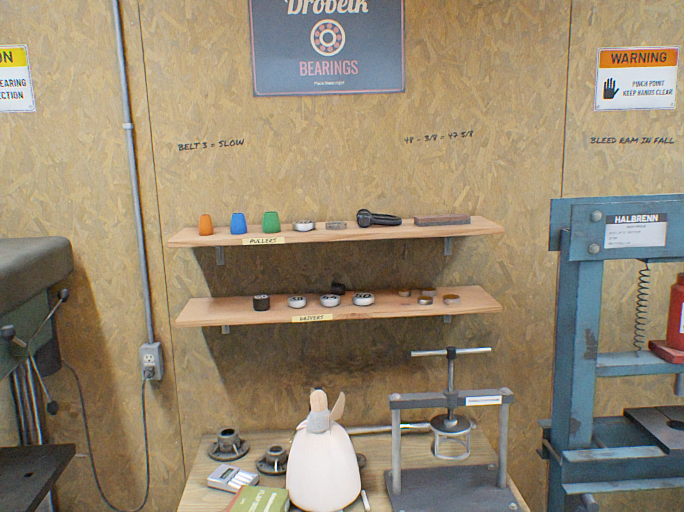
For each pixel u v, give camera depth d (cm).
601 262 139.8
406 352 183.5
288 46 161.8
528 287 181.0
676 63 168.5
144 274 171.8
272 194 170.6
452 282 179.4
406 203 173.3
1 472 145.8
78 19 157.7
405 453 170.7
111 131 164.4
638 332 186.3
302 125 166.8
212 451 173.1
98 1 157.0
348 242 174.9
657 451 148.2
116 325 176.6
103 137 164.6
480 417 189.8
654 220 137.6
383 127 168.2
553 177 174.0
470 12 162.6
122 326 176.8
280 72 163.2
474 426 178.3
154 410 183.2
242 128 166.1
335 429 149.0
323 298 162.8
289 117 166.1
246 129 166.2
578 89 168.8
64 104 162.2
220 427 185.7
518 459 193.9
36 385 159.8
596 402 190.9
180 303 176.2
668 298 184.3
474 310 158.4
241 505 141.4
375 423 188.3
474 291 172.8
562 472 150.6
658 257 139.7
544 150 172.1
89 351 177.9
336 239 152.1
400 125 168.3
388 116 167.6
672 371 148.3
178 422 184.5
